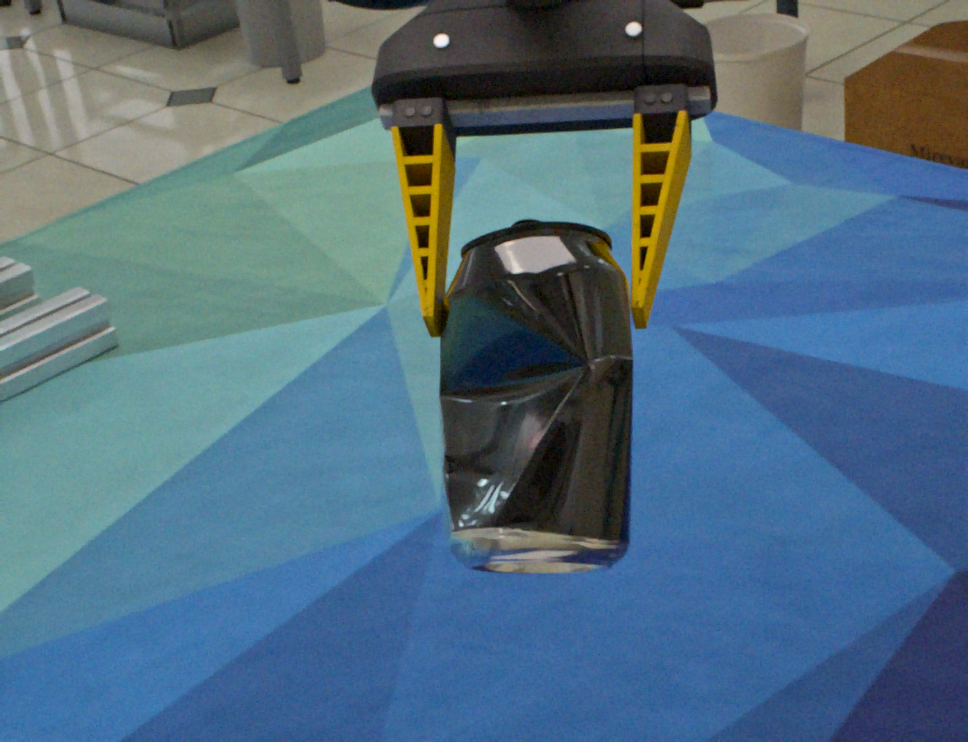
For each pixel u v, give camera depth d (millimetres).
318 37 4573
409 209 683
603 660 1054
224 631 1112
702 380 1311
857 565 1108
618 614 1089
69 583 1170
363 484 1237
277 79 4491
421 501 1212
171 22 4702
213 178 1708
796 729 989
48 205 3963
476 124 712
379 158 1711
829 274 1431
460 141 1728
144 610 1138
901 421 1240
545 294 632
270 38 4516
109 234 1623
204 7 4758
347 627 1103
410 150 708
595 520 631
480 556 639
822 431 1239
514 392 664
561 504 627
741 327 1372
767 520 1157
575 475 628
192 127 4273
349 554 1168
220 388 1368
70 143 4259
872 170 1586
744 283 1431
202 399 1356
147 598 1148
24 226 3880
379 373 1364
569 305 631
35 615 1144
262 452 1284
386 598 1125
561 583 1121
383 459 1261
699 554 1133
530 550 629
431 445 1271
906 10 4487
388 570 1149
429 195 686
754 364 1324
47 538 1217
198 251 1575
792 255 1464
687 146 693
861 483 1182
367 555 1165
